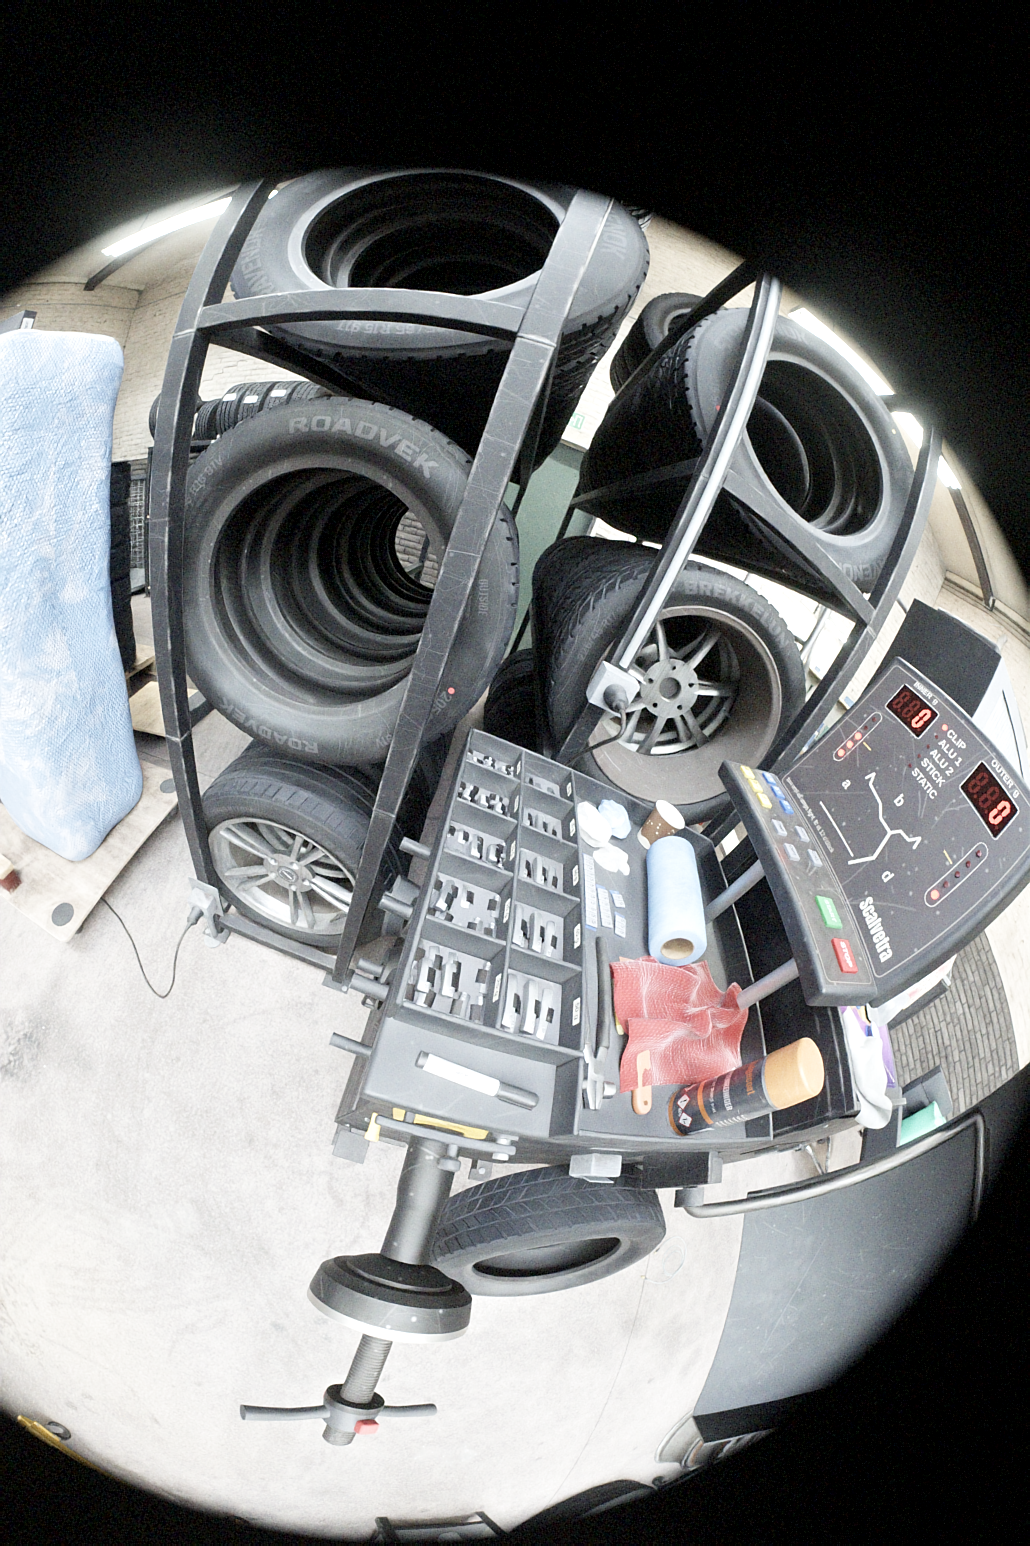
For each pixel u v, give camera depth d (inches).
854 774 12.23
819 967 9.53
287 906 48.73
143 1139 31.50
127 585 61.15
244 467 15.17
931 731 7.04
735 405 7.70
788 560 14.89
